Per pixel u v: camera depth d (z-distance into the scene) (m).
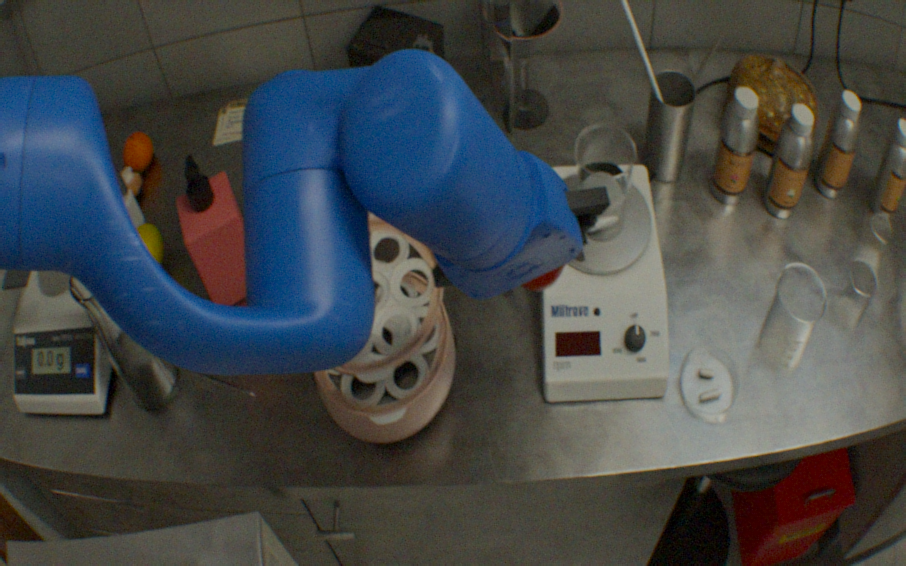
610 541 1.029
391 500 0.902
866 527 1.209
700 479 1.314
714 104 1.030
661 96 0.930
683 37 1.091
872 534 1.224
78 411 0.842
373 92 0.337
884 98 1.021
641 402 0.792
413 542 1.016
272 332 0.325
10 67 1.008
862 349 0.783
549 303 0.795
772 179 0.880
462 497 0.893
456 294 0.895
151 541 0.728
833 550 1.464
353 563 1.095
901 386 0.743
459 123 0.324
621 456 0.761
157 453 0.815
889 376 0.755
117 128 1.157
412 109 0.327
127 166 1.058
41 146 0.264
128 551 0.722
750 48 1.094
